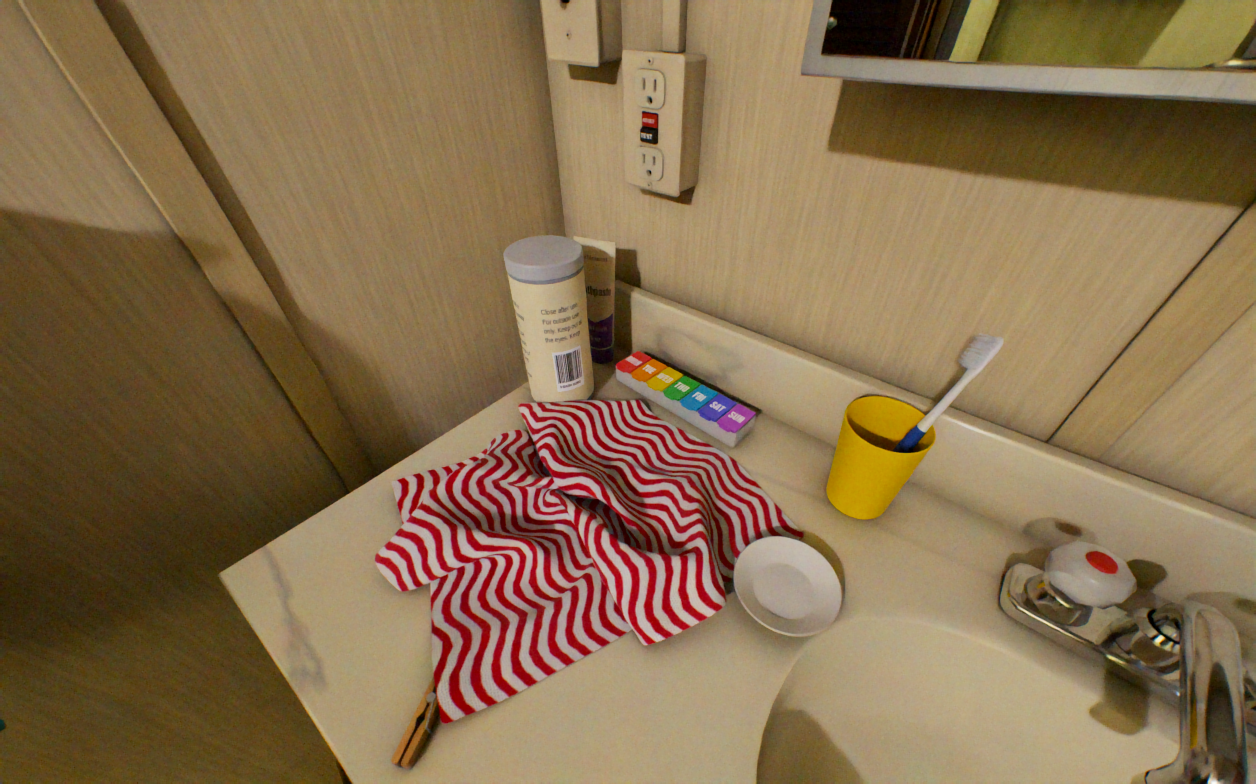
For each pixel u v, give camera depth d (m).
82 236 0.335
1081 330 0.366
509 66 0.510
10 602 0.388
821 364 0.494
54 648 0.422
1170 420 0.364
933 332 0.432
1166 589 0.399
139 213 0.350
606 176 0.572
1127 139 0.305
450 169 0.506
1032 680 0.371
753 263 0.510
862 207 0.415
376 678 0.352
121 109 0.322
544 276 0.453
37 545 0.385
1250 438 0.343
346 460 0.546
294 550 0.431
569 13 0.449
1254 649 0.375
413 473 0.499
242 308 0.412
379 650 0.367
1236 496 0.365
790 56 0.391
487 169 0.538
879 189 0.400
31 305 0.332
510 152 0.552
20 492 0.366
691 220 0.530
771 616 0.378
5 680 0.407
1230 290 0.308
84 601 0.423
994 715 0.407
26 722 0.430
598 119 0.537
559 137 0.586
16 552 0.378
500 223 0.581
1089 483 0.391
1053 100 0.315
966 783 0.414
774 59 0.399
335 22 0.388
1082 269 0.348
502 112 0.524
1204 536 0.364
